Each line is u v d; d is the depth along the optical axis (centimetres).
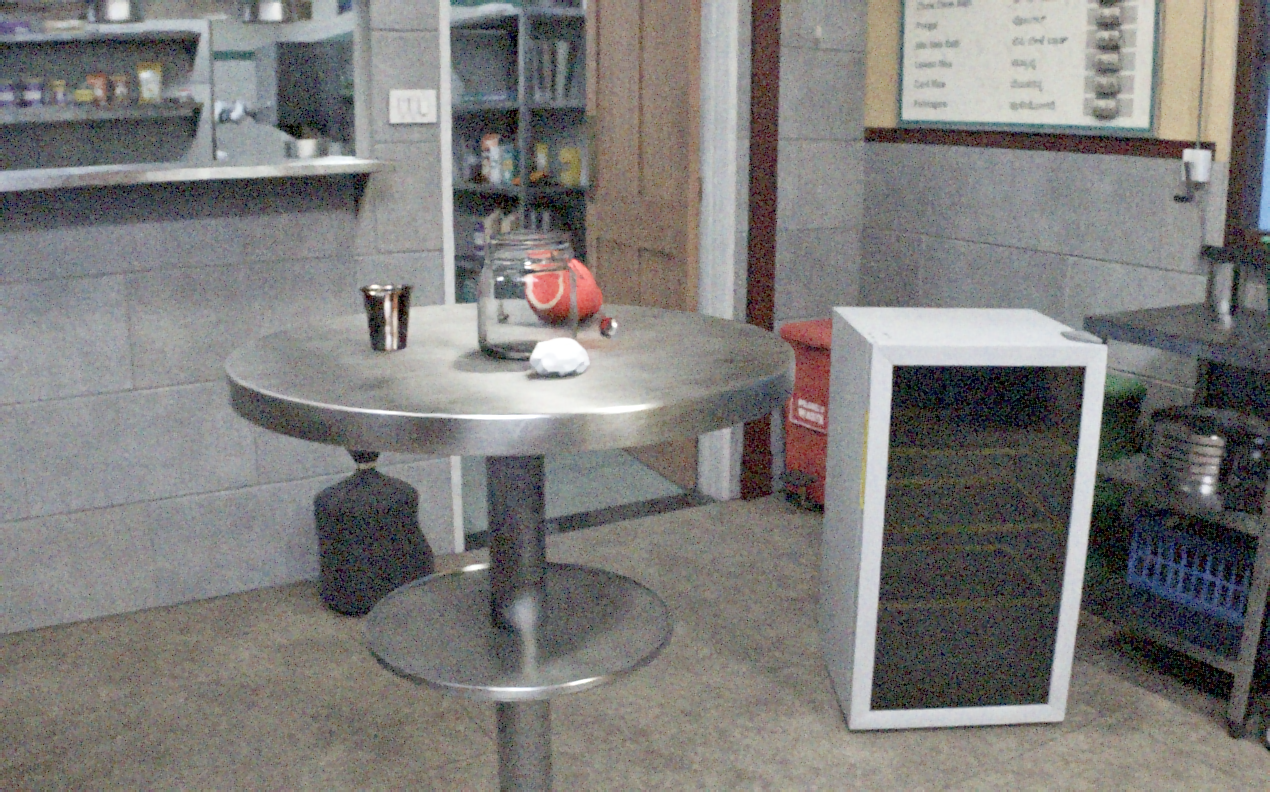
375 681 263.5
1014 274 345.8
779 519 376.7
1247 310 269.8
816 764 230.5
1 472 270.7
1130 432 299.1
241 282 294.5
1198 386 286.4
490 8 553.9
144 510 292.3
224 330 294.7
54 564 282.0
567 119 578.5
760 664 275.1
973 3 342.9
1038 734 240.2
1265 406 278.3
